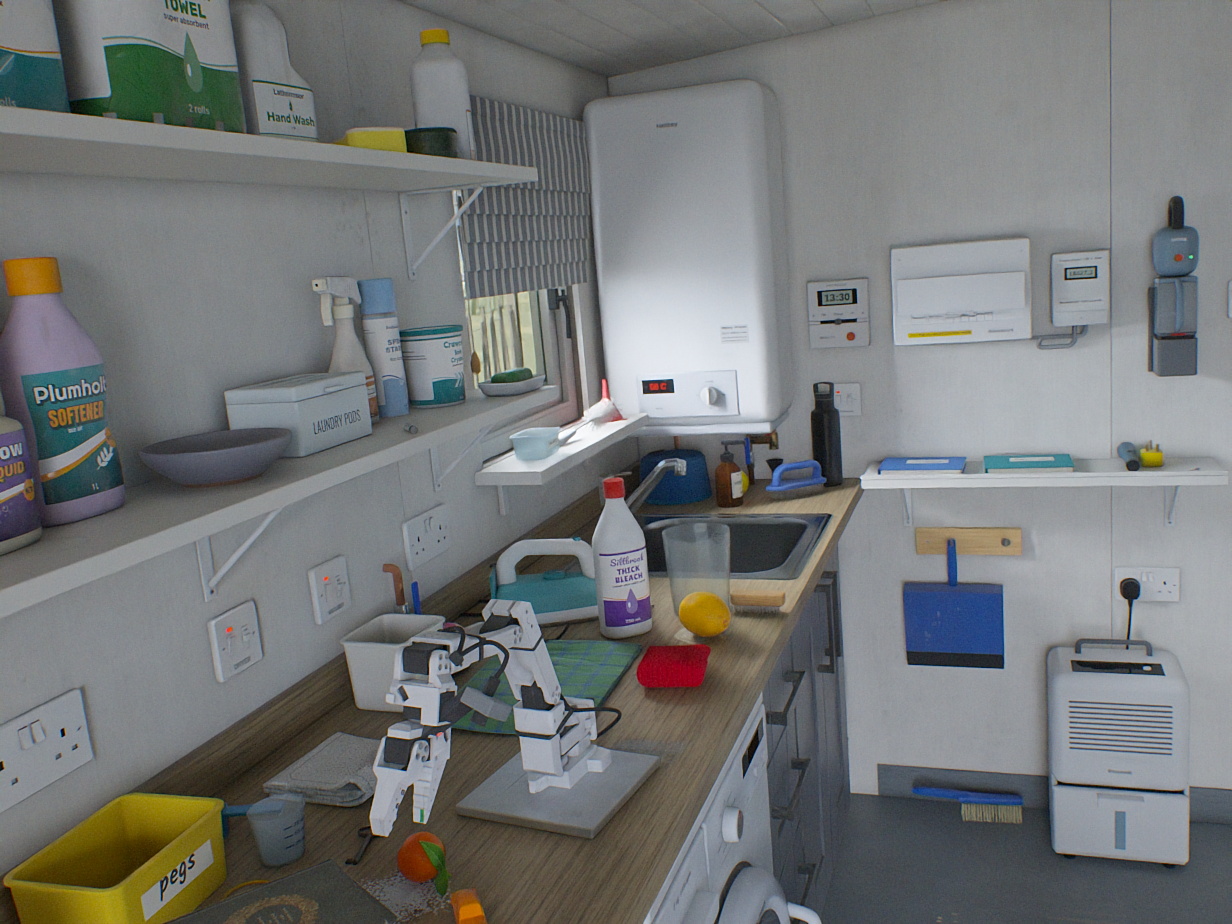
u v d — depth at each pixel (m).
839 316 2.754
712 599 1.768
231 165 1.243
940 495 2.809
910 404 2.786
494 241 2.138
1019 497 2.746
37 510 1.023
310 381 1.427
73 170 1.161
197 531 1.073
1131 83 2.482
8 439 0.987
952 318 2.629
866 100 2.672
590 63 2.644
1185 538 2.641
